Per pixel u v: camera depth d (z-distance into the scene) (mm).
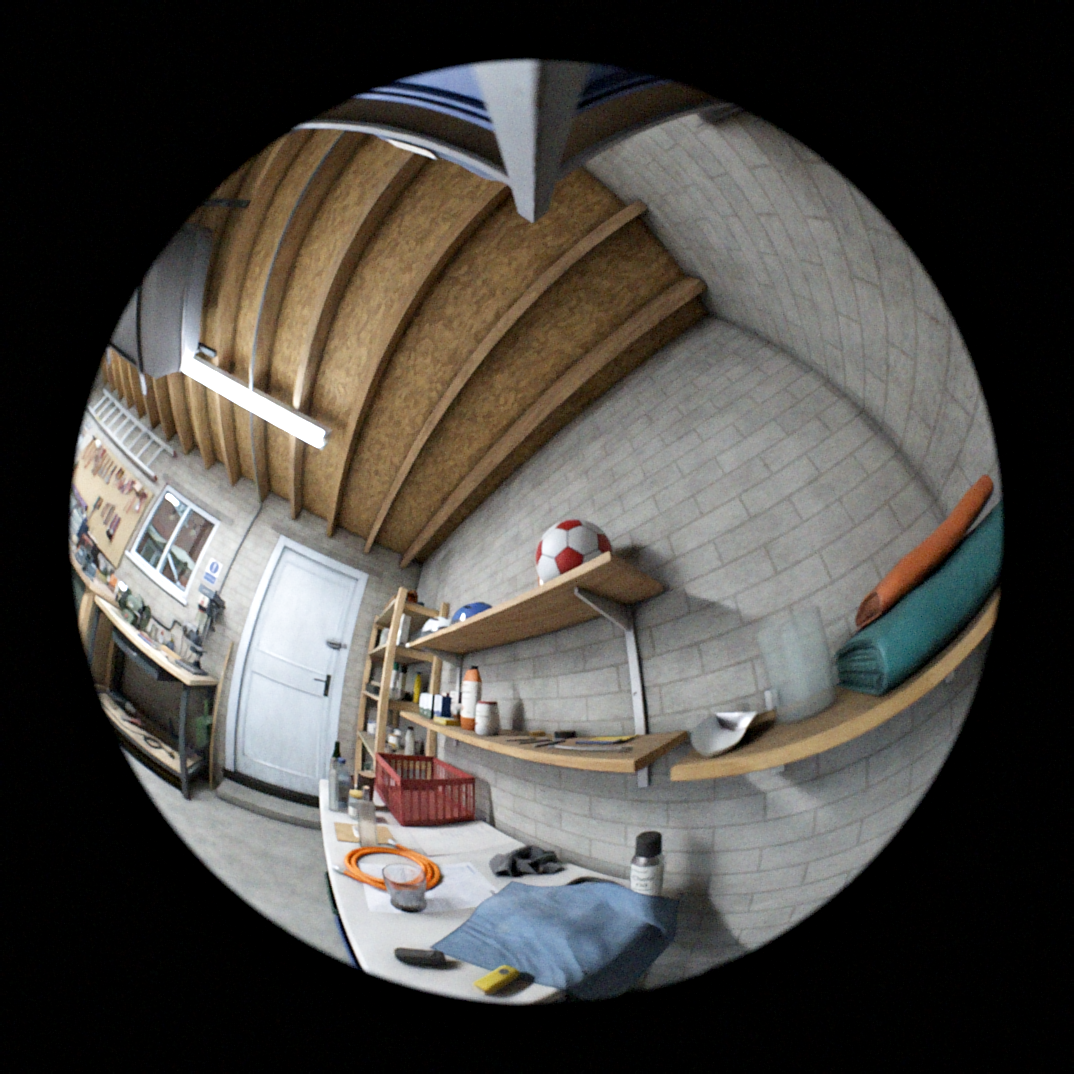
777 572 406
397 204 390
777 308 355
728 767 157
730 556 511
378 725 952
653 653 567
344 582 1935
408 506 1884
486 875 265
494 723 625
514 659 942
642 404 955
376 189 256
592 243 551
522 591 1081
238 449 1183
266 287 378
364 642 1799
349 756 1204
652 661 559
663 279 712
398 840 341
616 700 578
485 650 1111
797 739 122
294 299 583
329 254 477
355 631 1786
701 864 172
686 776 184
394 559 2355
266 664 1126
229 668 838
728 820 217
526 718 765
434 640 1004
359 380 1059
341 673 1536
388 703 1076
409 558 2215
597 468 1025
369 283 669
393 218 443
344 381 1043
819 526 349
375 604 2025
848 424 301
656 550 684
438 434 1399
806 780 154
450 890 183
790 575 379
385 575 2217
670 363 904
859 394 244
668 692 491
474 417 1327
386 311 803
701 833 233
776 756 125
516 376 1148
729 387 641
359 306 746
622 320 902
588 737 540
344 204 291
